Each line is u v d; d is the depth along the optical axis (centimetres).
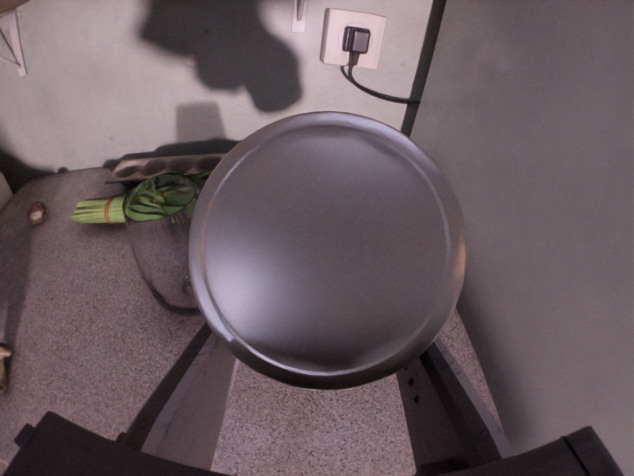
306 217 6.4
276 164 6.6
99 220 29.8
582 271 15.1
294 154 6.6
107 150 40.3
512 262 23.0
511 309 22.8
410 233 6.1
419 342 5.8
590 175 14.1
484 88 24.6
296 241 6.4
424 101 37.6
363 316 6.0
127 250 29.4
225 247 6.5
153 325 23.4
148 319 23.7
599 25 9.6
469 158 29.0
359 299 6.1
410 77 40.0
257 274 6.4
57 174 39.5
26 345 17.6
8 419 11.4
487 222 26.7
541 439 15.8
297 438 18.3
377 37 32.1
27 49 21.8
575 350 14.9
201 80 36.0
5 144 31.2
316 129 6.6
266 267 6.4
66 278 24.7
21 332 18.3
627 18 6.9
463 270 5.8
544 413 16.4
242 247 6.5
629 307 10.7
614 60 9.6
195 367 5.6
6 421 11.1
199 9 28.1
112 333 21.7
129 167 39.2
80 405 15.9
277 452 17.3
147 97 35.7
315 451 17.6
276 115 42.6
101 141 38.8
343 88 40.6
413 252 6.1
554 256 18.0
